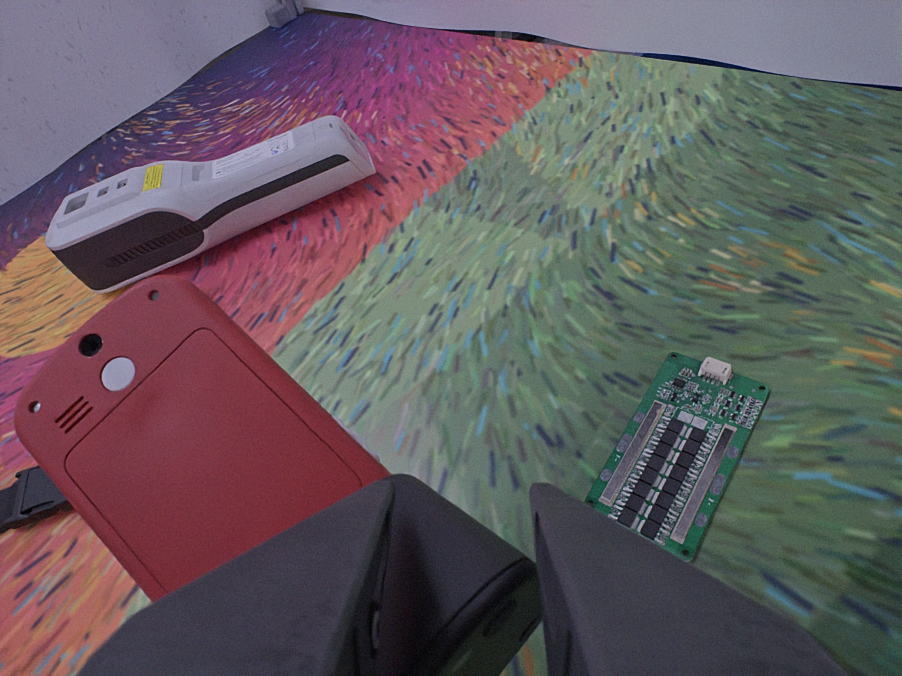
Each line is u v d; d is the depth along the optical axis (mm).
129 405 146
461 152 428
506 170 402
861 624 198
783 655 63
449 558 104
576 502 107
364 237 391
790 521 223
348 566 82
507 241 357
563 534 93
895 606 199
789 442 242
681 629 67
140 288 156
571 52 482
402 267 364
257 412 143
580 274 327
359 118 494
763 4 378
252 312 370
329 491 137
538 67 479
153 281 156
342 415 303
